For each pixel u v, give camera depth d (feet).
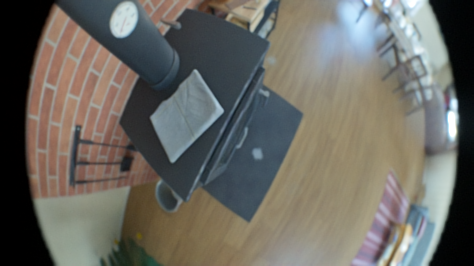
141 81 1.400
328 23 4.608
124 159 2.152
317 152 4.056
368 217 3.595
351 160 3.947
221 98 1.318
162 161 1.278
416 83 2.596
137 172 2.986
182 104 1.303
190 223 3.978
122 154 2.238
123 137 2.134
